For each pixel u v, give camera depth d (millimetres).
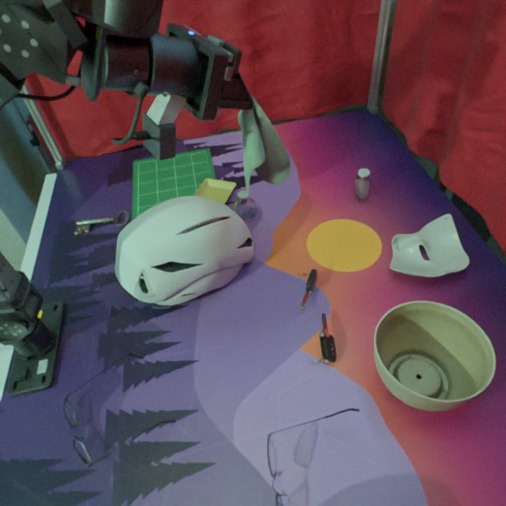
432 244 835
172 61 404
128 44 375
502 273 780
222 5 982
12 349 761
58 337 756
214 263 742
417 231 875
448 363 643
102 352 736
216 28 1023
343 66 1163
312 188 1004
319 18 1039
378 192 973
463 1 796
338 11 1047
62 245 940
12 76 375
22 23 335
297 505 548
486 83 773
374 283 790
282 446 601
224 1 975
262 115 538
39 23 336
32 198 1743
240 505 554
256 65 1098
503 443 578
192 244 713
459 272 791
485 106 793
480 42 763
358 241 869
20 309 630
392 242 842
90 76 389
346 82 1205
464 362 619
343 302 766
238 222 796
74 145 1169
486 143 819
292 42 1075
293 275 821
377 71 1146
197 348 725
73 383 699
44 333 722
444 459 571
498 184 816
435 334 653
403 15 1006
